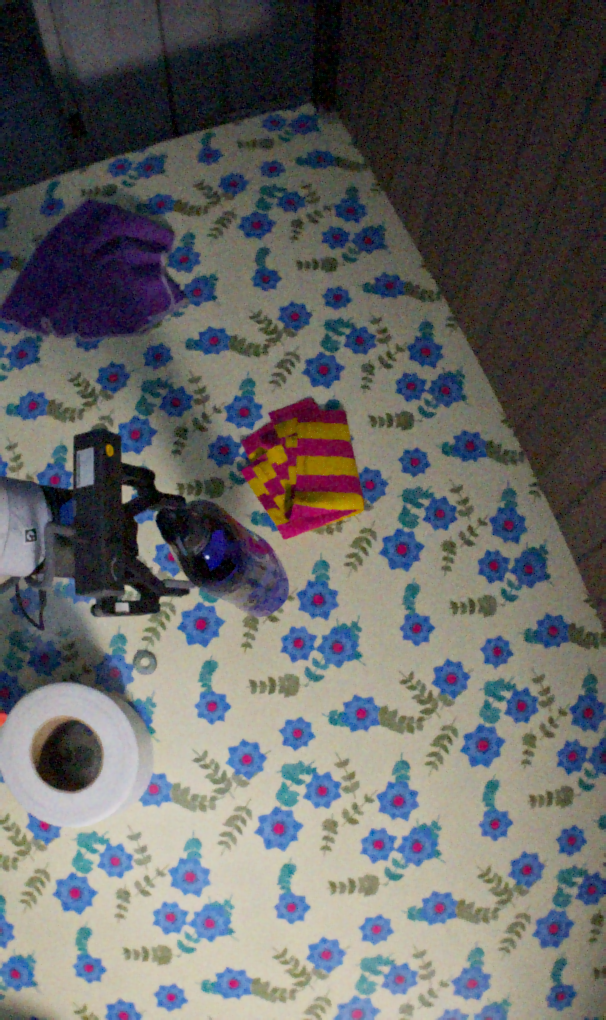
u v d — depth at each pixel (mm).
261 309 1033
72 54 1395
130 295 1032
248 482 953
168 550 930
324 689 883
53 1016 749
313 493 932
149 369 1004
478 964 780
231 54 1567
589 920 794
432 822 835
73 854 816
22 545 571
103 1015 753
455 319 1034
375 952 786
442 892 809
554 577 926
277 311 1033
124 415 983
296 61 1644
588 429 793
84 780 844
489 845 826
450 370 1010
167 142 1129
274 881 813
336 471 942
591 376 748
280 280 1048
